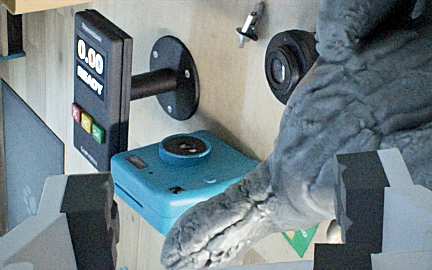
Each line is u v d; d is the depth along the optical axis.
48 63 3.136
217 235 0.464
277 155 0.446
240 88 0.832
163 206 0.759
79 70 0.874
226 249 0.466
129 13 0.984
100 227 0.171
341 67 0.418
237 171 0.802
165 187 0.772
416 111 0.404
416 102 0.403
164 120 0.974
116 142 0.866
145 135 1.022
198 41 0.875
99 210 0.169
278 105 0.787
